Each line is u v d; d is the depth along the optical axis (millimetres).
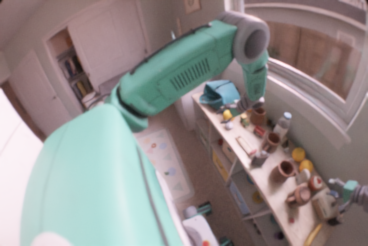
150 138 1630
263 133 603
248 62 212
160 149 1472
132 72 193
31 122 2251
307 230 235
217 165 1077
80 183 56
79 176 60
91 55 1549
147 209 75
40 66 1063
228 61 208
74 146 82
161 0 1324
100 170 63
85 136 89
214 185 1073
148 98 205
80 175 61
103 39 1466
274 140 551
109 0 1040
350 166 193
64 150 81
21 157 73
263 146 550
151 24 1578
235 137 660
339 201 221
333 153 297
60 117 1835
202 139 1339
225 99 769
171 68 176
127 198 58
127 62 1894
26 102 1203
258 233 625
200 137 1402
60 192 51
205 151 1291
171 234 91
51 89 1425
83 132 94
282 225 304
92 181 57
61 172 63
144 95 196
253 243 623
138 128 225
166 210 125
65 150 81
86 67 1636
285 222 307
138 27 1578
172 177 1192
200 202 981
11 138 60
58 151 81
